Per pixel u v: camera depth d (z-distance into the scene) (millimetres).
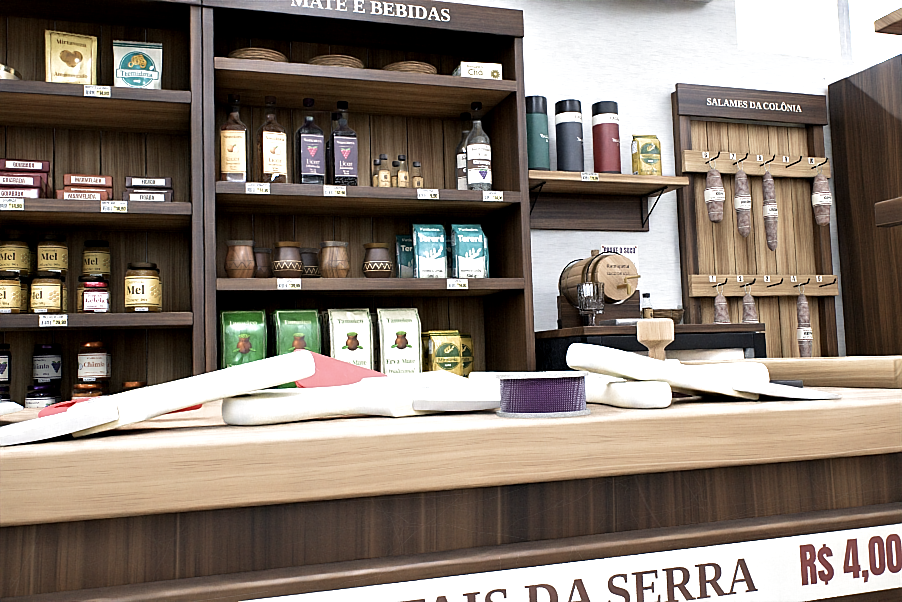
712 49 3200
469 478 522
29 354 2350
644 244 3034
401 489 508
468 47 2763
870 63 3440
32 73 2414
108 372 2334
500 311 2646
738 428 586
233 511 496
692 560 554
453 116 2768
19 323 2034
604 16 3063
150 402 538
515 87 2505
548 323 2889
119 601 445
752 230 3175
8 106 2208
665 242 3063
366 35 2634
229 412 579
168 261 2487
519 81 2515
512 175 2543
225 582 469
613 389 653
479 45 2749
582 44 3024
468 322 2766
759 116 3167
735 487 605
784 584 575
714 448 579
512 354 2552
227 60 2244
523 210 2483
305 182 2339
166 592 454
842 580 590
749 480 609
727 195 3152
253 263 2282
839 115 3279
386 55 2755
